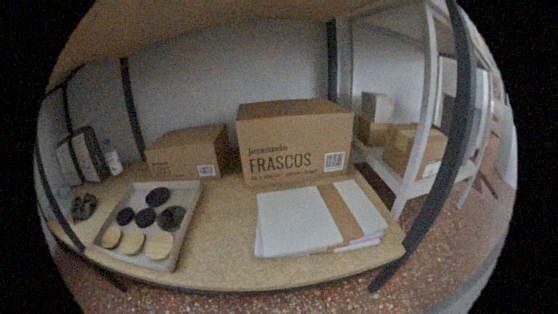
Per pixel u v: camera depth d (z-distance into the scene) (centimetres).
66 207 32.8
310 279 26.3
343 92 68.9
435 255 42.1
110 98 56.2
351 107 67.5
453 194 66.8
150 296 37.3
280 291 27.1
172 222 36.3
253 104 55.6
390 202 72.1
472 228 42.8
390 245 29.4
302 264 29.2
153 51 51.3
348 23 53.5
